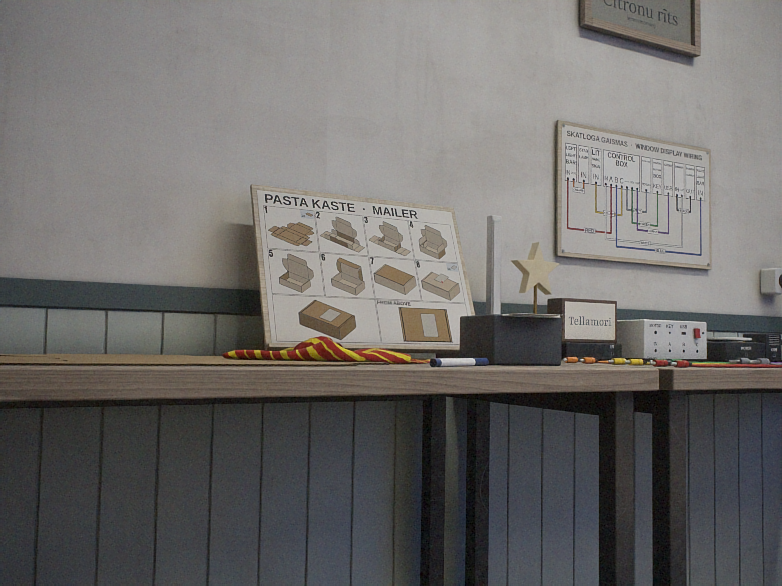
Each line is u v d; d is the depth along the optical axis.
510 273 1.750
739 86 2.149
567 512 1.791
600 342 1.715
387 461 1.578
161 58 1.403
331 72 1.562
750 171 2.155
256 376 0.834
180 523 1.378
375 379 0.902
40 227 1.296
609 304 1.732
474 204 1.712
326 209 1.474
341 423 1.533
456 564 1.644
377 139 1.605
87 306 1.317
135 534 1.341
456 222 1.614
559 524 1.779
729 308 2.089
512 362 1.147
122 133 1.365
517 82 1.784
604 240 1.871
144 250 1.374
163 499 1.366
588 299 1.705
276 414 1.471
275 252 1.386
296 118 1.522
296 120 1.521
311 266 1.409
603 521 1.122
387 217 1.534
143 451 1.354
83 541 1.302
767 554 2.111
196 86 1.431
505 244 1.747
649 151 1.956
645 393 1.215
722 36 2.125
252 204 1.407
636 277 1.933
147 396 0.780
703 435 2.014
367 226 1.503
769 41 2.220
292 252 1.403
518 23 1.793
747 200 2.144
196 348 1.405
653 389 1.111
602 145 1.881
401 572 1.582
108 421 1.329
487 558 1.600
